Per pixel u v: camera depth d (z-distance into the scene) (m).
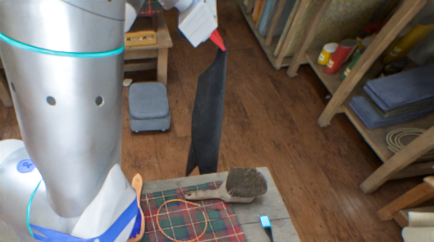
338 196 1.898
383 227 1.777
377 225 1.784
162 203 0.830
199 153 0.942
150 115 2.025
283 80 2.553
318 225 1.782
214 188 0.860
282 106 2.370
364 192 1.904
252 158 2.071
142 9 1.987
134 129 2.111
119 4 0.212
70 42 0.201
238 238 0.771
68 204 0.305
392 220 1.804
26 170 0.342
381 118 1.901
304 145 2.140
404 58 2.276
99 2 0.196
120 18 0.219
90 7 0.194
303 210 1.839
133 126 2.085
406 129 1.920
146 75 2.582
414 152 1.606
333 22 2.495
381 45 1.773
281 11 2.527
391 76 1.922
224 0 3.299
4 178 0.343
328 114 2.140
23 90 0.228
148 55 2.166
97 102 0.241
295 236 0.779
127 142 2.150
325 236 1.742
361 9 2.487
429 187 1.547
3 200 0.345
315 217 1.812
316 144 2.146
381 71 2.161
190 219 0.802
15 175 0.341
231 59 2.720
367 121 1.932
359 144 2.144
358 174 1.996
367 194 1.907
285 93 2.459
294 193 1.909
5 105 2.323
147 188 0.862
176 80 2.546
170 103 2.385
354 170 2.015
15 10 0.191
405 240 1.546
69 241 0.328
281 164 2.041
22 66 0.214
